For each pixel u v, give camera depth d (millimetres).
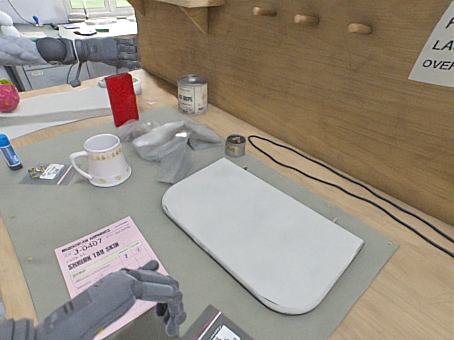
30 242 555
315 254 530
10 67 2515
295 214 608
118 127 937
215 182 694
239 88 963
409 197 670
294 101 812
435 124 577
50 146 832
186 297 473
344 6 620
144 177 727
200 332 427
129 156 802
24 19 2512
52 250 541
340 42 654
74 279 492
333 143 768
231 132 943
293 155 839
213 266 521
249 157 817
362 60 633
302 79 766
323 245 551
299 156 836
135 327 433
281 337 427
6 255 536
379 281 512
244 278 485
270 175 750
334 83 702
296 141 862
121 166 694
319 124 779
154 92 1203
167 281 333
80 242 555
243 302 469
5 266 519
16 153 798
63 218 607
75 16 2755
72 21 2698
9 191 671
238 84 959
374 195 703
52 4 2578
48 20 2605
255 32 825
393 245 574
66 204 641
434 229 616
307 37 710
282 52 781
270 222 589
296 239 557
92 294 285
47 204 639
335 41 662
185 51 1116
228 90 1010
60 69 2242
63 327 254
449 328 462
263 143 891
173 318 320
